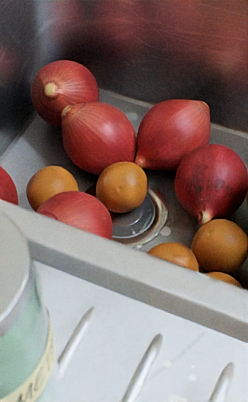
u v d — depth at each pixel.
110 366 0.458
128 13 0.791
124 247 0.502
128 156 0.773
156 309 0.481
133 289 0.486
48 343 0.390
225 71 0.788
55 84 0.782
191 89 0.825
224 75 0.793
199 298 0.477
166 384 0.450
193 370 0.455
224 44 0.766
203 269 0.731
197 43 0.779
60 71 0.795
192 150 0.744
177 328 0.472
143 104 0.865
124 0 0.781
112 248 0.502
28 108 0.851
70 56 0.859
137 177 0.743
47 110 0.798
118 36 0.818
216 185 0.712
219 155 0.724
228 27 0.749
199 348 0.464
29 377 0.378
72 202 0.693
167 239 0.753
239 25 0.742
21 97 0.830
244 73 0.780
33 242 0.507
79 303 0.485
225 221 0.703
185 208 0.735
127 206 0.745
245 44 0.755
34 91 0.805
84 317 0.476
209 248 0.691
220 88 0.807
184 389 0.448
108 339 0.469
